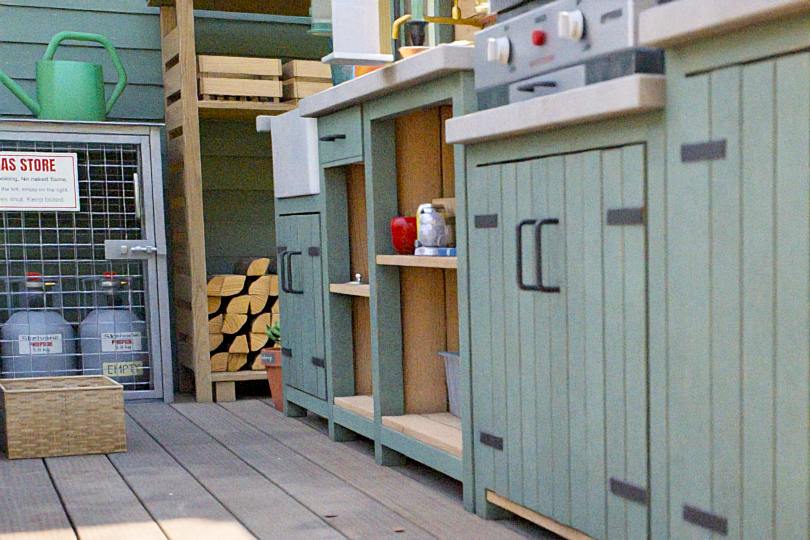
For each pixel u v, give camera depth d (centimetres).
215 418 456.2
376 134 349.7
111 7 516.2
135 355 501.6
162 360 495.1
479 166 281.6
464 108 287.0
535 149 252.9
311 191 403.7
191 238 491.0
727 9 180.3
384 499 314.3
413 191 357.4
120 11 517.6
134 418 457.9
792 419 179.9
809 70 171.3
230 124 539.2
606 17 220.2
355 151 359.8
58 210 475.6
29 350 485.5
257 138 543.8
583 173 233.1
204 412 472.0
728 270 192.0
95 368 497.1
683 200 202.4
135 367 501.9
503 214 267.9
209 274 541.6
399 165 355.1
